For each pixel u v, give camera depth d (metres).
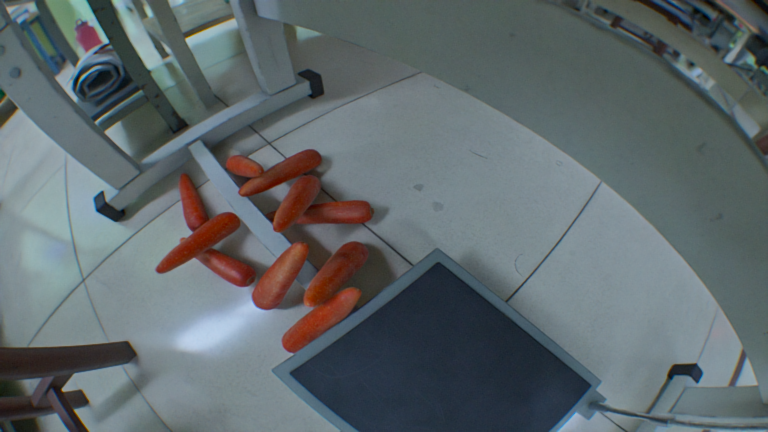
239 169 0.380
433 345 0.262
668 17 0.572
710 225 0.107
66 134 0.230
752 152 0.060
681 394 0.209
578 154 0.170
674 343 0.310
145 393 0.271
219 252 0.369
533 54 0.138
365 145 0.498
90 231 0.401
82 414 0.210
